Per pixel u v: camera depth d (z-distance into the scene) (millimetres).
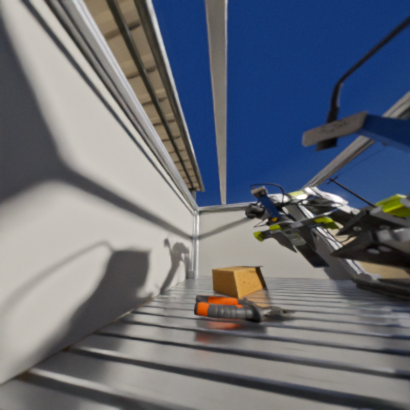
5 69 110
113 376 90
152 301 249
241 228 695
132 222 238
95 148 185
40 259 112
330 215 354
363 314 181
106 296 166
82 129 170
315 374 90
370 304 221
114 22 694
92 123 186
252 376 89
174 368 99
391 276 1160
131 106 260
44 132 129
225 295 275
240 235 663
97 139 191
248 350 114
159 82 916
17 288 98
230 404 73
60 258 126
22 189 108
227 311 163
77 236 144
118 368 97
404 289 226
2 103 105
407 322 158
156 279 286
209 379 92
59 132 143
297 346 118
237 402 74
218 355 109
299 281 416
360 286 314
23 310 99
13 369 91
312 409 70
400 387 81
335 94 92
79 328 132
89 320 143
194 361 103
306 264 502
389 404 72
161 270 314
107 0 593
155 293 274
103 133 203
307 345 120
